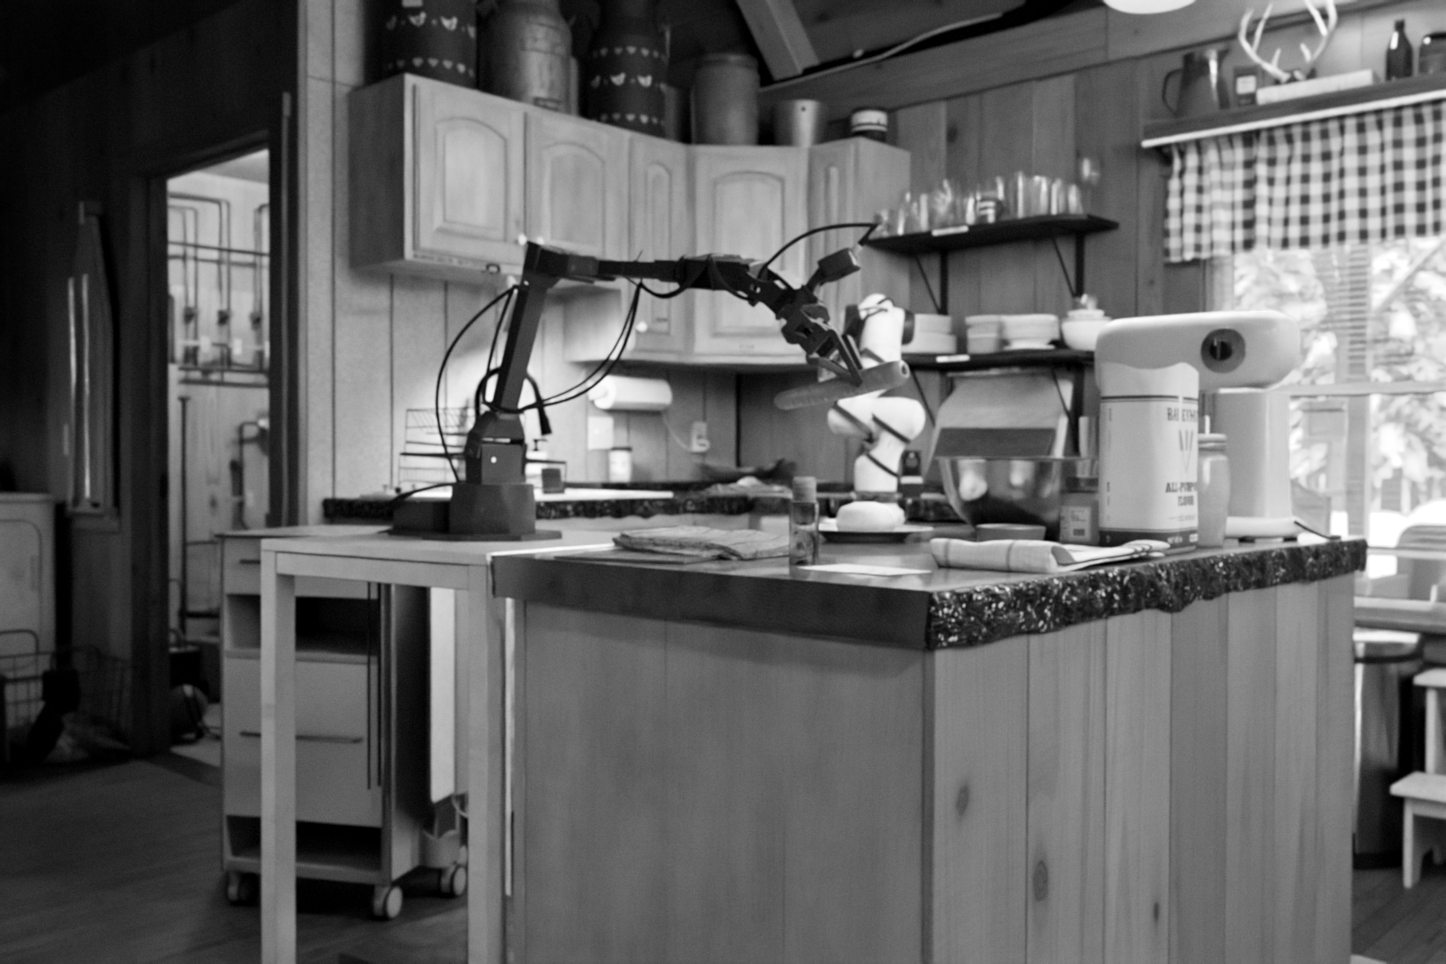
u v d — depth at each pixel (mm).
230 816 3094
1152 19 4086
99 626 4855
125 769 4455
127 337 4628
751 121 4739
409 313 4167
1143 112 4159
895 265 4677
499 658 1673
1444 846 3477
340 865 3033
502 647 1677
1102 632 1465
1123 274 4190
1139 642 1533
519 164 4072
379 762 2146
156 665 4685
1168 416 1654
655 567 1446
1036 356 4095
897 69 4732
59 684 4316
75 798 4072
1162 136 3922
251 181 6418
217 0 6281
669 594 1421
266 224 6481
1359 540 2075
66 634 5062
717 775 1410
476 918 1672
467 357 4334
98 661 4864
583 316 4562
